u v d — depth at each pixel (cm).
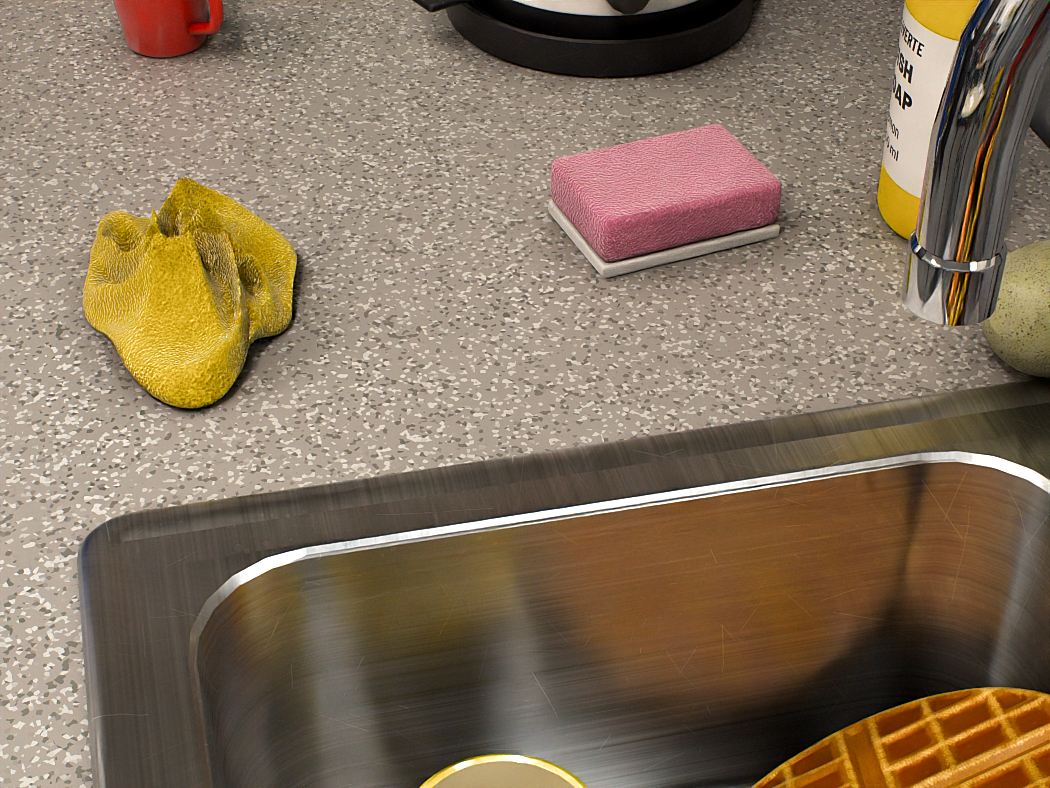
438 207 91.1
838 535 77.1
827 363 81.2
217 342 78.6
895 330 83.2
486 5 104.0
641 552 75.0
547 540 73.5
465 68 102.6
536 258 87.6
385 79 101.5
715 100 99.9
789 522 76.1
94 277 83.6
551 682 77.9
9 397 78.8
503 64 103.0
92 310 82.3
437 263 87.2
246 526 72.1
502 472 74.6
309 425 77.5
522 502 73.4
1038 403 78.7
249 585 70.4
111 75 101.7
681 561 75.8
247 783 73.7
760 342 82.4
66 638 67.5
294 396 79.0
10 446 76.2
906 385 80.0
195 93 100.1
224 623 69.9
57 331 82.6
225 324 79.6
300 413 78.1
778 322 83.6
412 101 99.6
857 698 82.9
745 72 102.5
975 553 78.3
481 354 81.5
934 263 47.3
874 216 90.8
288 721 74.9
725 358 81.4
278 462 75.6
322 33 105.8
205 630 68.4
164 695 65.0
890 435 76.9
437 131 97.0
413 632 74.5
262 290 82.1
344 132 96.9
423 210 90.9
